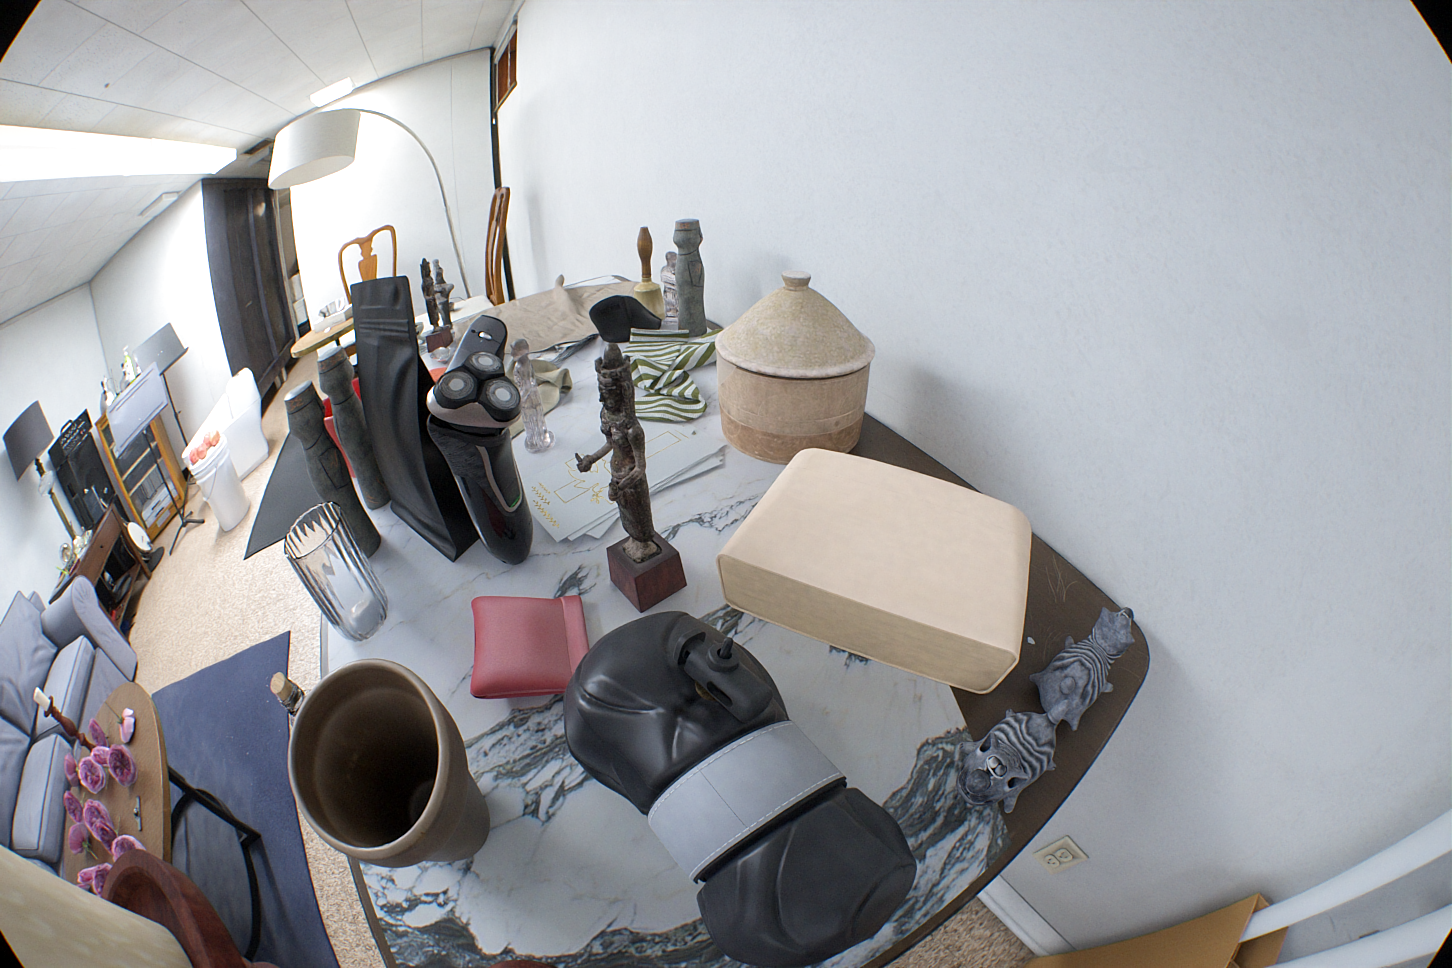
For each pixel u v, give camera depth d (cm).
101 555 64.1
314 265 207.6
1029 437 42.5
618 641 23.9
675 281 70.7
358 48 93.0
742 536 33.2
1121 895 32.1
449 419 28.2
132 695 33.0
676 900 19.7
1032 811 21.2
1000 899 58.5
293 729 15.5
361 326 33.5
